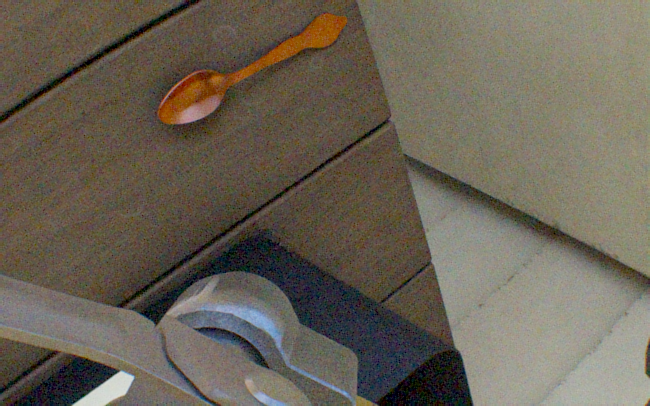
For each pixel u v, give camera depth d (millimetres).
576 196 703
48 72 286
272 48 349
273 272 347
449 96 793
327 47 368
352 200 420
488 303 794
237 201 372
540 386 696
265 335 94
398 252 462
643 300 719
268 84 356
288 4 344
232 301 97
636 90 545
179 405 69
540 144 705
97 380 322
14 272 309
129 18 299
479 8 656
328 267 430
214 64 334
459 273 856
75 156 309
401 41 806
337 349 108
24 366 329
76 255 327
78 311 58
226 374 61
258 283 108
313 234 412
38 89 286
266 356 95
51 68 286
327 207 411
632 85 545
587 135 634
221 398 58
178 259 363
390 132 418
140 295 359
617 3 505
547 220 773
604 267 786
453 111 805
